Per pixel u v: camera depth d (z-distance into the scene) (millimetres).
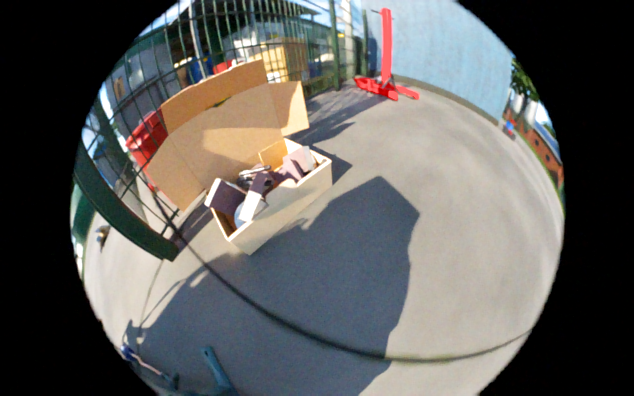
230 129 328
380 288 278
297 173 387
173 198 270
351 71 1529
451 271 263
